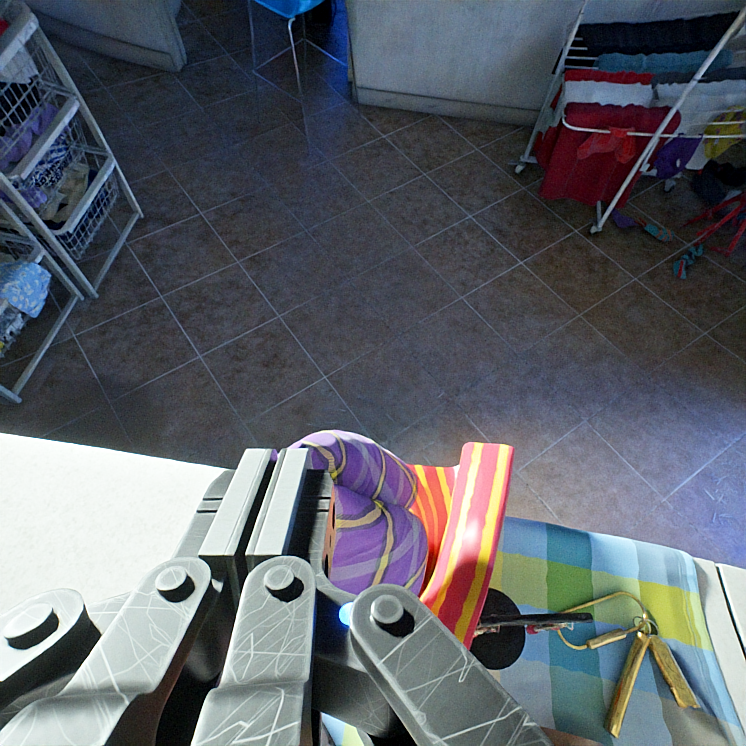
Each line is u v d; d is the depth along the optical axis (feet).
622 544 1.428
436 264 6.457
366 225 6.753
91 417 5.211
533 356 5.808
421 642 0.237
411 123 7.875
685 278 6.467
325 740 1.125
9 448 1.508
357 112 7.957
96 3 7.751
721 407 5.575
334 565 0.588
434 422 5.335
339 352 5.729
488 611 1.321
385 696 0.229
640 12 6.688
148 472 1.485
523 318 6.077
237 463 5.023
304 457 0.382
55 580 1.338
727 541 4.867
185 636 0.246
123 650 0.239
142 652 0.238
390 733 0.258
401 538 0.667
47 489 1.451
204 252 6.391
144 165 7.133
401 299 6.151
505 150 7.636
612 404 5.536
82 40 8.179
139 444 5.085
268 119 7.774
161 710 0.229
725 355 5.917
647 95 5.840
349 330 5.888
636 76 6.009
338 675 0.251
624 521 4.903
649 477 5.137
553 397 5.549
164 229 6.554
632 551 1.417
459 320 6.026
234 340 5.750
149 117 7.647
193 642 0.256
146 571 1.352
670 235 6.818
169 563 0.285
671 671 1.276
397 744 0.259
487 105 7.766
